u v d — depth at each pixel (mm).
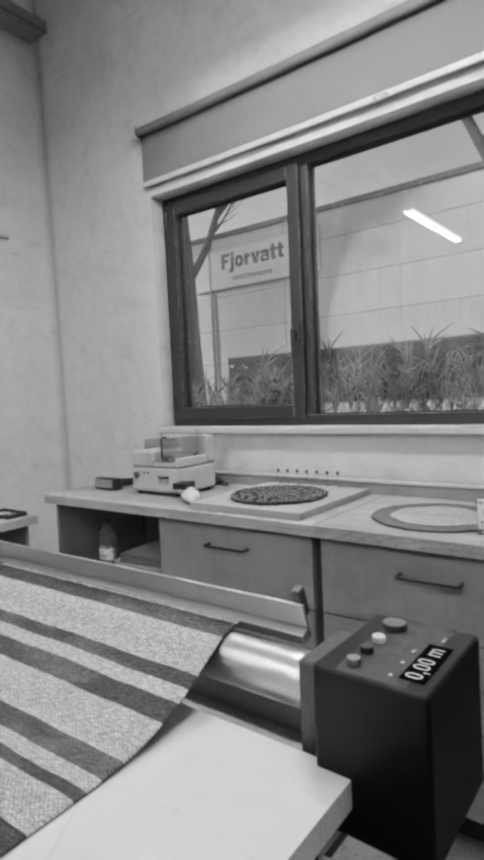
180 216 3090
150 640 962
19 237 3441
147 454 2629
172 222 3079
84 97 3320
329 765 732
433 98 2188
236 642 904
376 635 792
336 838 791
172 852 617
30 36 3418
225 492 2607
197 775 736
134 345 3242
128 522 3158
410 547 1691
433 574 1682
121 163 3185
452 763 707
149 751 790
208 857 609
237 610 972
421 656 745
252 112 2625
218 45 2733
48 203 3597
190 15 2818
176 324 3122
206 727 839
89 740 806
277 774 731
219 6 2712
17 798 706
